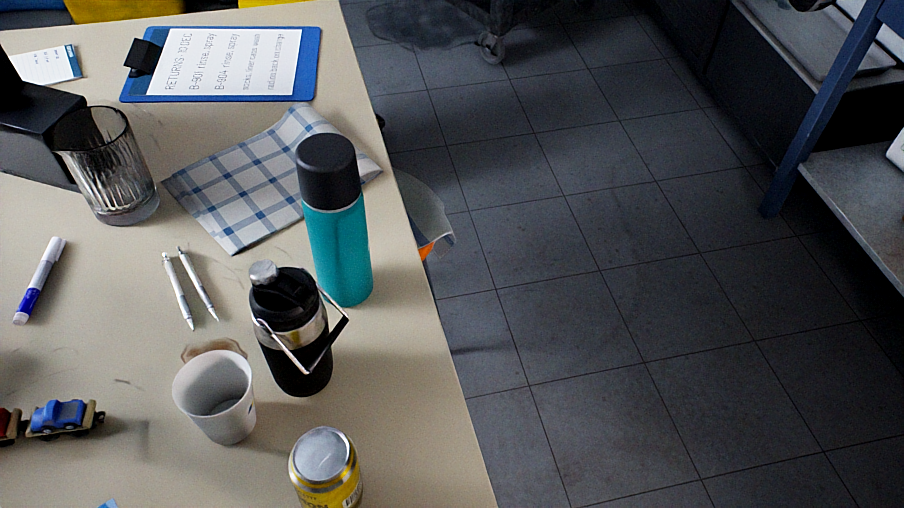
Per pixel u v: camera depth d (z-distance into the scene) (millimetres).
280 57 1289
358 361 879
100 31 1328
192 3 2758
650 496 1533
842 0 2149
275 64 1274
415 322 920
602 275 1930
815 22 2121
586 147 2279
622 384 1709
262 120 1178
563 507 1511
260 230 1009
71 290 939
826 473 1583
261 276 716
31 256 974
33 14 2663
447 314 1828
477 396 1675
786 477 1573
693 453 1601
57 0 2667
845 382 1735
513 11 2439
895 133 2112
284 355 760
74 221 1018
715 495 1540
